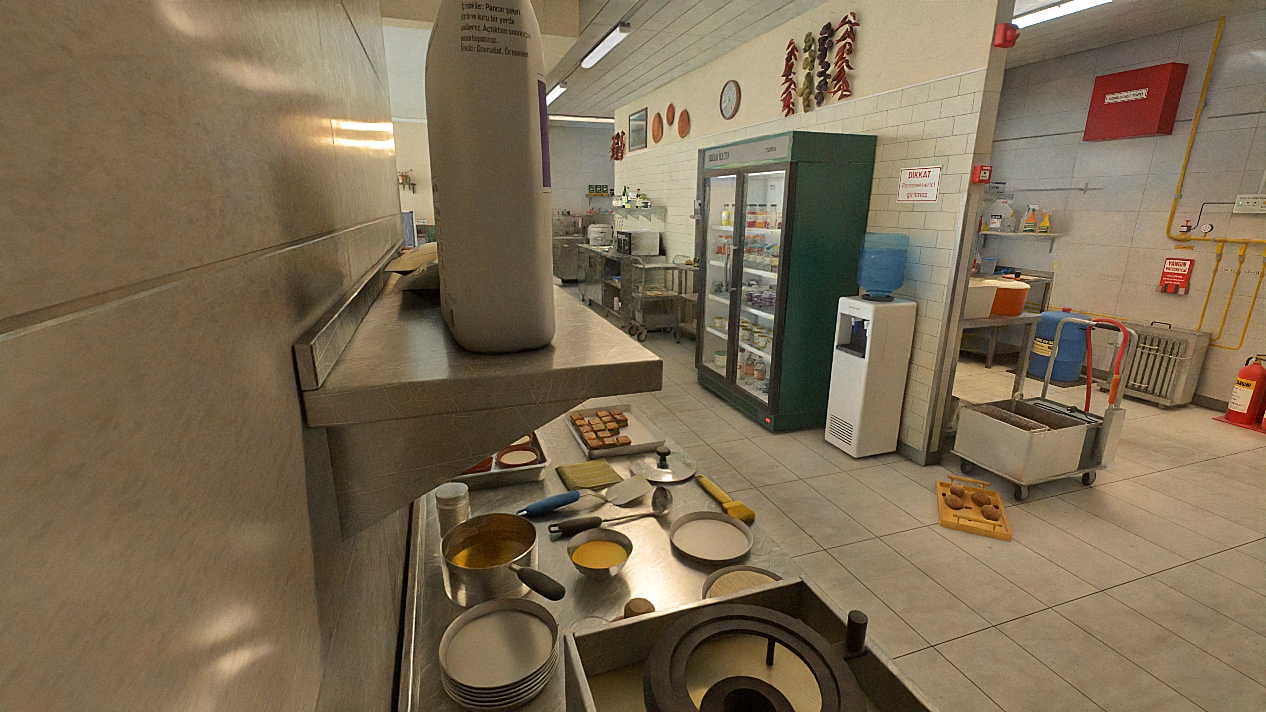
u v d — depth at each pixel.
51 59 0.162
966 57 2.851
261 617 0.287
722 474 3.209
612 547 1.056
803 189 3.370
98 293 0.175
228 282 0.281
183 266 0.233
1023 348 3.460
